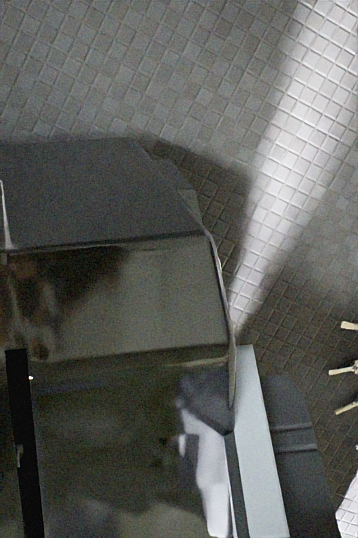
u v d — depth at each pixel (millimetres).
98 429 106
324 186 206
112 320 105
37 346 102
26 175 142
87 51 179
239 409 115
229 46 186
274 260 211
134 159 152
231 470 107
